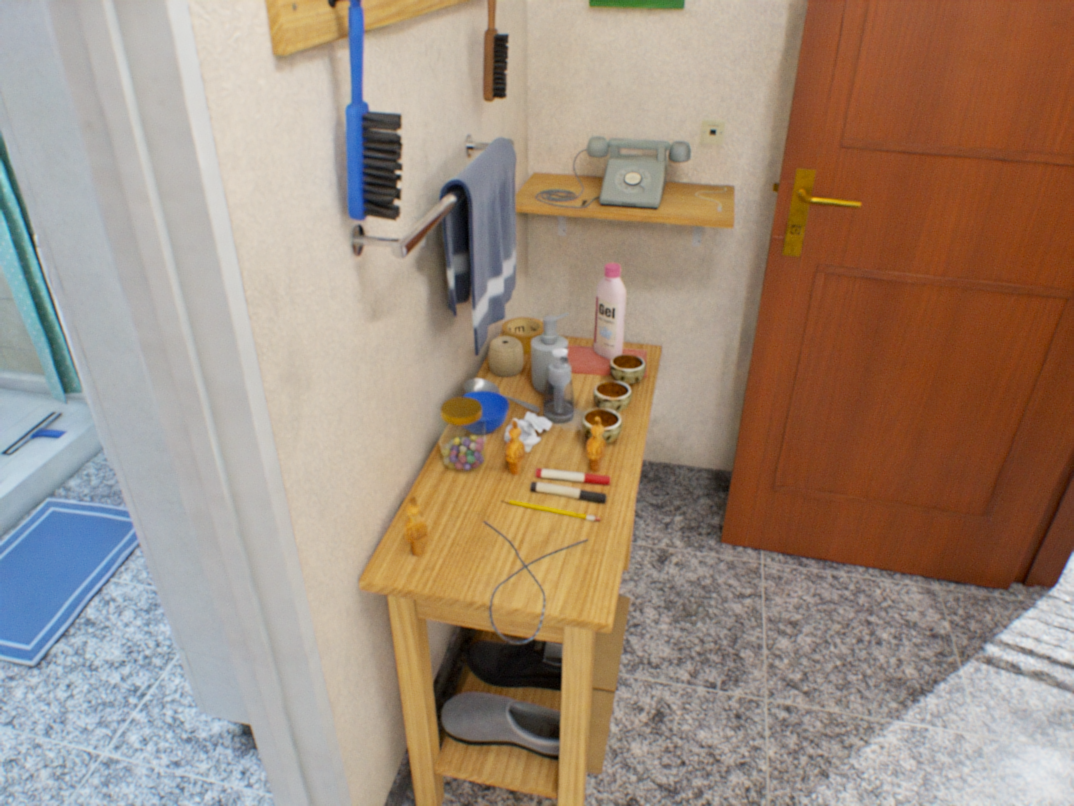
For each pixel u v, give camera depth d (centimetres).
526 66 192.3
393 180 99.6
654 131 194.9
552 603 115.9
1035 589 207.9
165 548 138.0
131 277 82.0
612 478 141.7
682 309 217.6
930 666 186.6
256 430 89.3
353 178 99.0
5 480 239.7
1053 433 181.8
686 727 172.8
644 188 181.4
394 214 101.2
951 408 185.2
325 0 89.1
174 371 85.8
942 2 145.1
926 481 196.6
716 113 189.5
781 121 187.2
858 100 156.9
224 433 90.6
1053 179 155.2
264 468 92.1
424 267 137.7
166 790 159.4
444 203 119.8
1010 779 161.3
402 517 132.4
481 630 193.7
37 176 104.0
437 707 175.7
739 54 181.8
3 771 162.3
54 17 69.1
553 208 181.3
